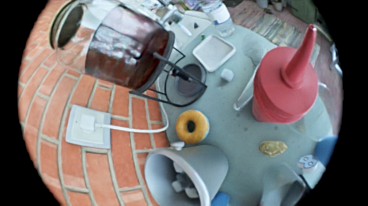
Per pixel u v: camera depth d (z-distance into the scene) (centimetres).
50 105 6.6
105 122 18.5
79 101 15.4
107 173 11.4
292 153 6.3
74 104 13.7
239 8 104.2
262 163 10.6
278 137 10.3
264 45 15.6
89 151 11.7
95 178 8.3
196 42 34.2
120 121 23.2
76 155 8.2
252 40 18.2
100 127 16.0
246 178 11.4
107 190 8.1
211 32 29.8
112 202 6.3
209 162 11.8
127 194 10.4
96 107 19.3
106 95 24.0
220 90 22.9
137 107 31.3
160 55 14.5
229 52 22.7
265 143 10.6
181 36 47.6
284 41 51.8
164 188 13.2
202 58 29.4
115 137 19.2
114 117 22.7
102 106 21.1
